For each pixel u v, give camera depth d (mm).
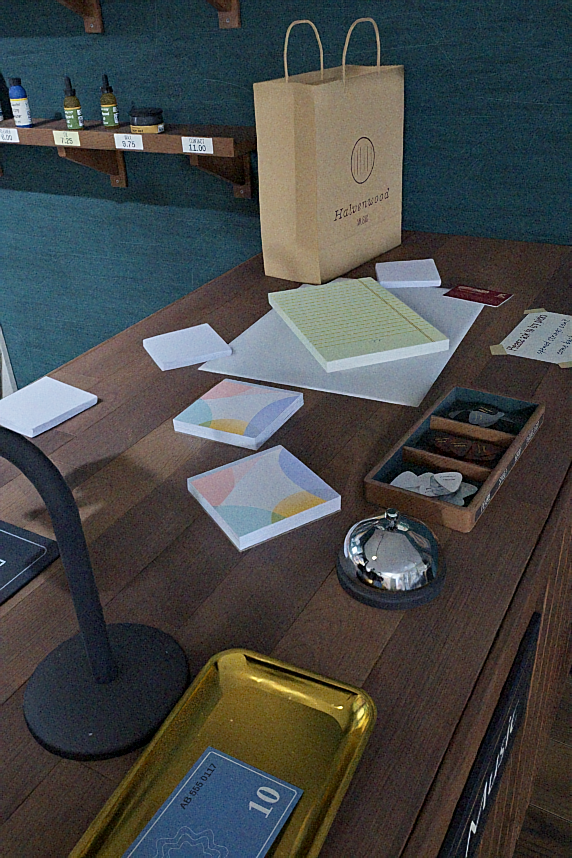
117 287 1831
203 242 1635
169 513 677
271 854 404
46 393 871
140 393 882
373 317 1000
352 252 1194
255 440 750
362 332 960
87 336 1971
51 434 811
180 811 422
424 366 899
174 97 1501
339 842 411
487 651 519
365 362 909
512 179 1251
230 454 756
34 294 1998
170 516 673
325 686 486
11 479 740
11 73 1682
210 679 499
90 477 735
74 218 1794
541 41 1137
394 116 1181
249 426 769
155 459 756
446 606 558
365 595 556
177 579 600
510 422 763
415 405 819
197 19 1399
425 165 1313
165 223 1663
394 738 464
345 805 429
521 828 1381
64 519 427
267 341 988
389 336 945
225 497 666
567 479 687
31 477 419
